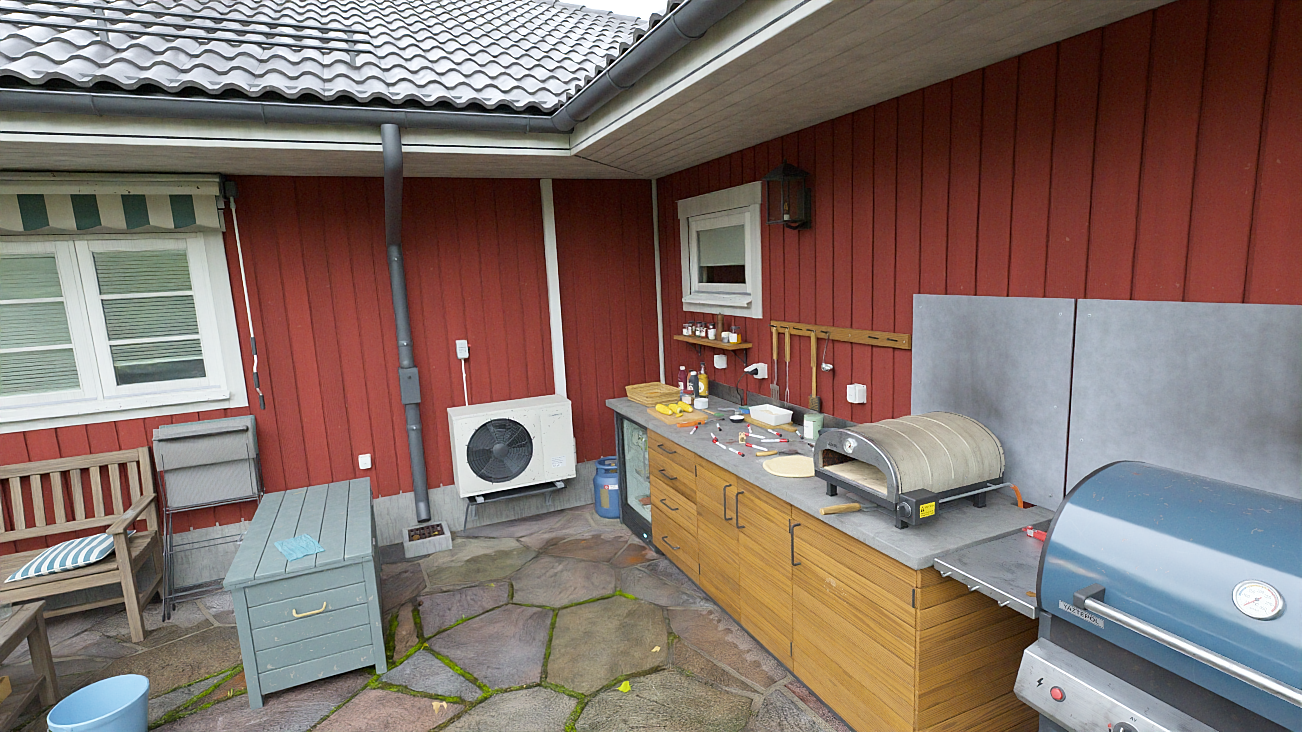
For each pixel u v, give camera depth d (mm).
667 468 3541
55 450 3557
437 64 3936
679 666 2873
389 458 4269
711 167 4007
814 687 2472
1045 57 2045
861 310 2923
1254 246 1622
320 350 4020
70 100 2581
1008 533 2030
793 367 3445
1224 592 1252
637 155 3696
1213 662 1193
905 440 2129
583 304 4677
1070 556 1507
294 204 3863
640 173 4432
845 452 2213
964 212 2373
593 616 3312
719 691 2692
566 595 3535
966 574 1783
